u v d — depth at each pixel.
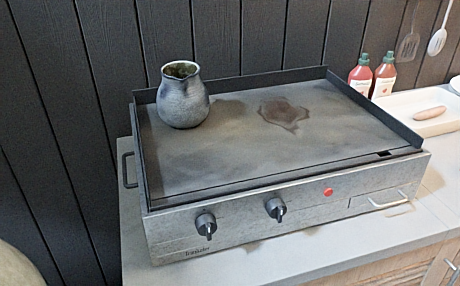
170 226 0.617
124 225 0.767
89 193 1.147
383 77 1.149
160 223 0.606
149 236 0.614
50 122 0.999
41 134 0.990
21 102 0.926
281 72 1.011
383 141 0.780
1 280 0.532
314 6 1.033
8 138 0.967
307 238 0.733
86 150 1.059
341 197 0.723
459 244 0.826
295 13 1.026
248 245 0.719
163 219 0.603
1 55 0.852
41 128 0.980
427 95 1.226
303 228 0.756
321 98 0.960
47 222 1.159
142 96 0.921
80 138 1.032
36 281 0.608
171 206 0.611
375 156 0.738
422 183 0.877
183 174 0.687
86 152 1.063
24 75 0.892
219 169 0.700
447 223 0.765
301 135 0.803
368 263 0.740
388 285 0.836
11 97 0.911
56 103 0.955
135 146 0.767
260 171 0.694
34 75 0.900
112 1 0.861
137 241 0.729
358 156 0.737
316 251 0.705
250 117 0.875
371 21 1.120
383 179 0.733
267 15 1.003
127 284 0.645
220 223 0.653
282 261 0.685
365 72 1.129
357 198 0.740
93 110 0.997
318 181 0.673
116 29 0.899
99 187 1.146
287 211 0.694
